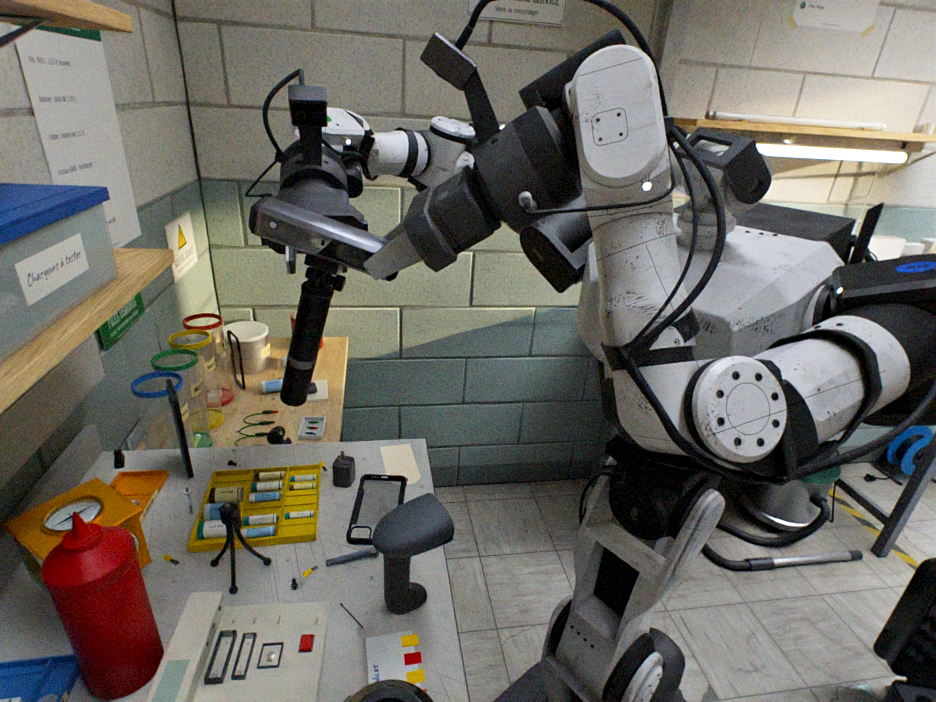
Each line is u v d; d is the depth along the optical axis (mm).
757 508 2181
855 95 1820
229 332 1469
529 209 413
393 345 1965
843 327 463
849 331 457
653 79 392
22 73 793
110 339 1044
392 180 1704
